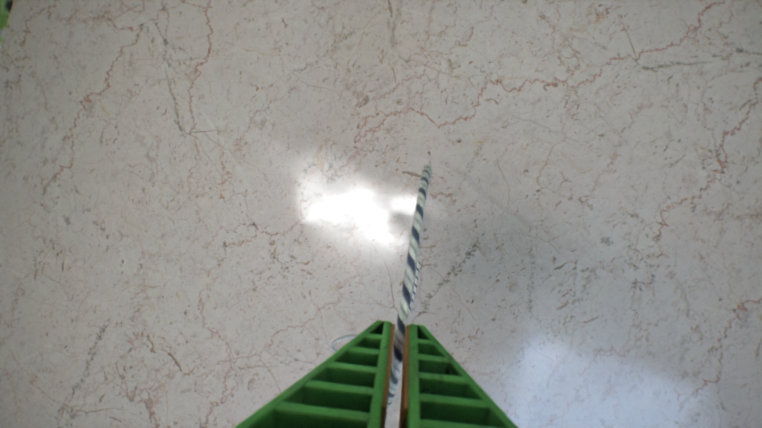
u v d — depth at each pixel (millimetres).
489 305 475
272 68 492
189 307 508
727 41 444
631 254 459
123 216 514
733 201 447
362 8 481
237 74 496
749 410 450
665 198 454
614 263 461
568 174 464
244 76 496
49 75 520
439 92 475
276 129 493
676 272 455
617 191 459
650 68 453
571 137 463
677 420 458
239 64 496
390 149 482
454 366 106
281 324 498
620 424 464
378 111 482
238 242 501
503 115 469
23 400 534
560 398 469
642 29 453
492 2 468
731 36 444
